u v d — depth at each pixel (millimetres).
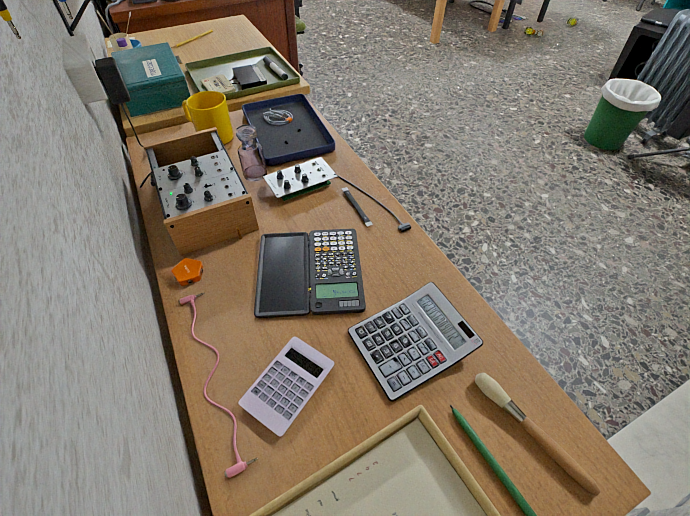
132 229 635
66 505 197
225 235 641
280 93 993
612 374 1268
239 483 417
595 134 2093
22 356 209
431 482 411
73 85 593
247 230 656
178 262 620
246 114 909
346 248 629
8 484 163
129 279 496
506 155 2068
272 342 528
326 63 2800
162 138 851
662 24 2234
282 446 442
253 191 734
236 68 1032
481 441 438
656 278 1530
